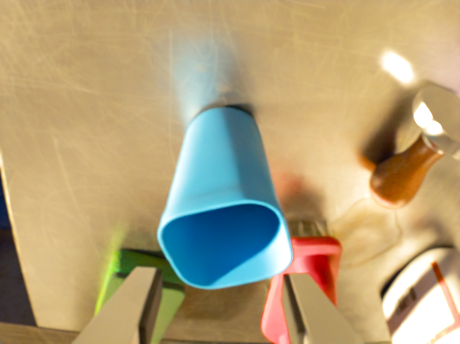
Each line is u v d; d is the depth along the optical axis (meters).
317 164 0.335
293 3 0.259
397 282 0.427
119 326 0.103
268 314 0.389
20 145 0.299
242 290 0.422
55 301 0.411
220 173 0.233
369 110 0.310
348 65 0.288
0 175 1.174
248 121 0.286
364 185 0.354
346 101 0.304
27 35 0.252
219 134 0.264
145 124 0.299
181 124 0.302
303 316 0.115
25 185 0.320
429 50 0.286
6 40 0.252
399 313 0.410
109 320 0.105
